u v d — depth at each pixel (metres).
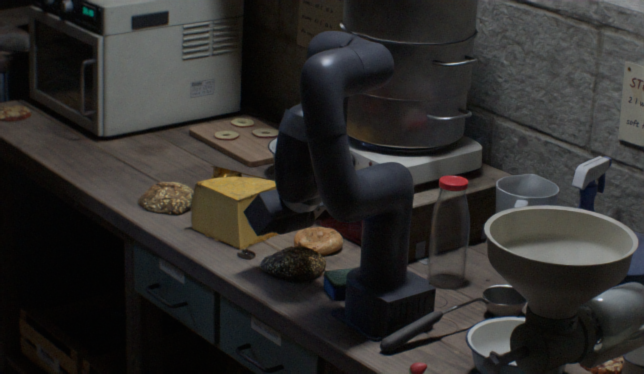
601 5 2.595
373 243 2.306
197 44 3.218
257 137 3.191
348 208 2.205
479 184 2.707
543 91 2.746
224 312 2.568
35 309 3.431
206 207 2.649
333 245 2.624
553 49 2.705
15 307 3.452
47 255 3.706
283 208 2.443
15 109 3.255
